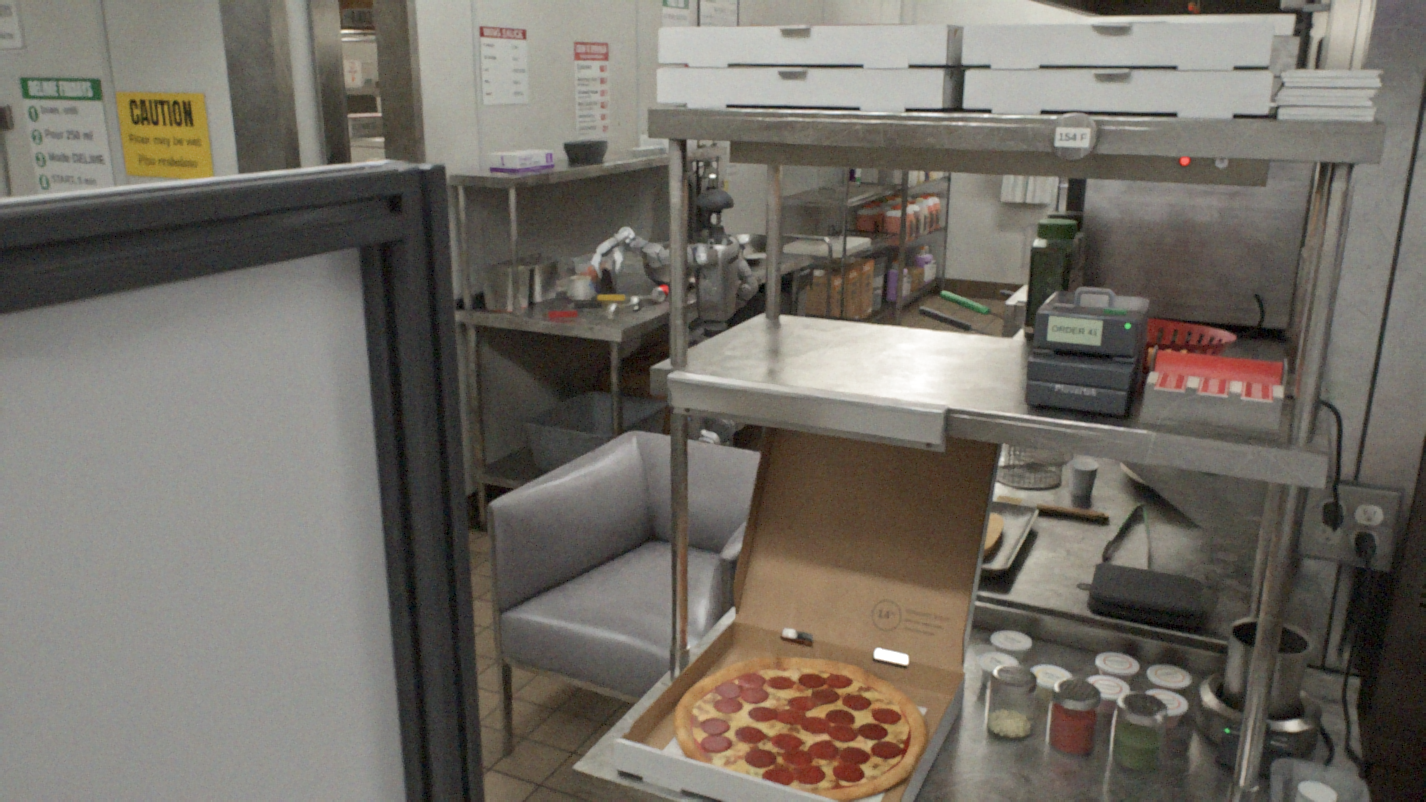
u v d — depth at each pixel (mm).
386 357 518
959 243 8963
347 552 528
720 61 1429
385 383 522
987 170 1430
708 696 1659
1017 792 1467
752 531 1829
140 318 414
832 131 1373
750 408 1499
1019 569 2036
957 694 1623
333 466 513
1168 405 1317
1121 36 1247
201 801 469
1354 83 1177
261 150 2494
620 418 4041
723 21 5952
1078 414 1366
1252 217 1894
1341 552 1637
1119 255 2000
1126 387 1333
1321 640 1686
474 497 4483
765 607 1798
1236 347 1845
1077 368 1352
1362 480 1606
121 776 433
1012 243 8785
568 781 2909
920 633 1697
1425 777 2388
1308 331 1223
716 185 5519
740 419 1527
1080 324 1366
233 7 2424
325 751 532
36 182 2957
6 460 376
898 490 1759
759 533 1830
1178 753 1552
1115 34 1249
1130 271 1999
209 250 402
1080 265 1918
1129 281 2004
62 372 390
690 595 2843
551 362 4885
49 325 383
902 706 1631
